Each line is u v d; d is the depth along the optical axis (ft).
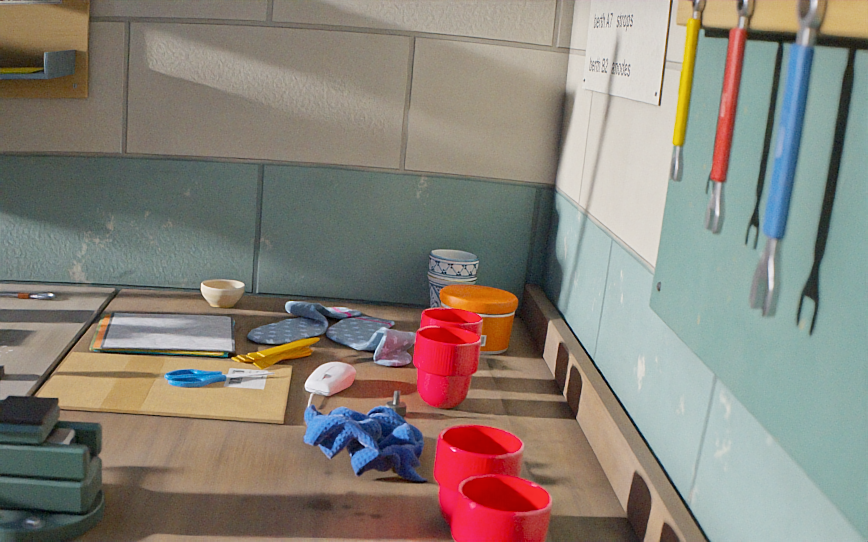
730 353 2.729
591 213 4.675
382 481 3.705
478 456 3.175
